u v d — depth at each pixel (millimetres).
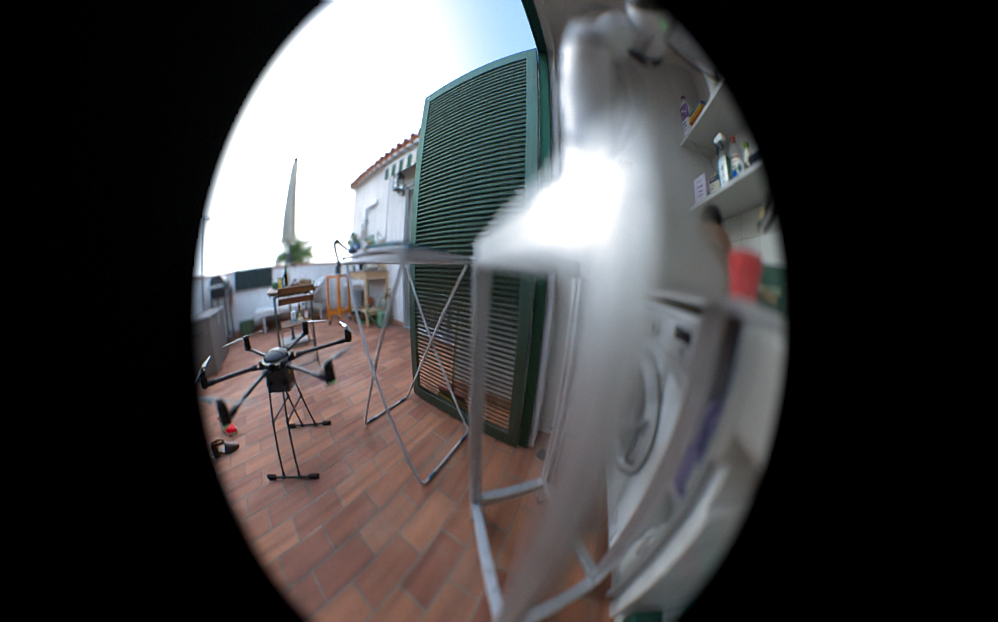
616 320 76
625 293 70
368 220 3544
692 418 195
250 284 1685
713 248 103
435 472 863
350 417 1079
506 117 837
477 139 946
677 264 80
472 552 533
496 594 328
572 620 270
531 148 805
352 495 612
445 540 564
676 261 79
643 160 58
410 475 824
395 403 1324
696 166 523
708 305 180
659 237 68
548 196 133
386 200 3146
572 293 595
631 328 70
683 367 352
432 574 429
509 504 747
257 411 676
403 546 498
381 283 3473
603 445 81
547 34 564
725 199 332
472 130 944
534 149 799
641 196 60
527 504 744
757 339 92
